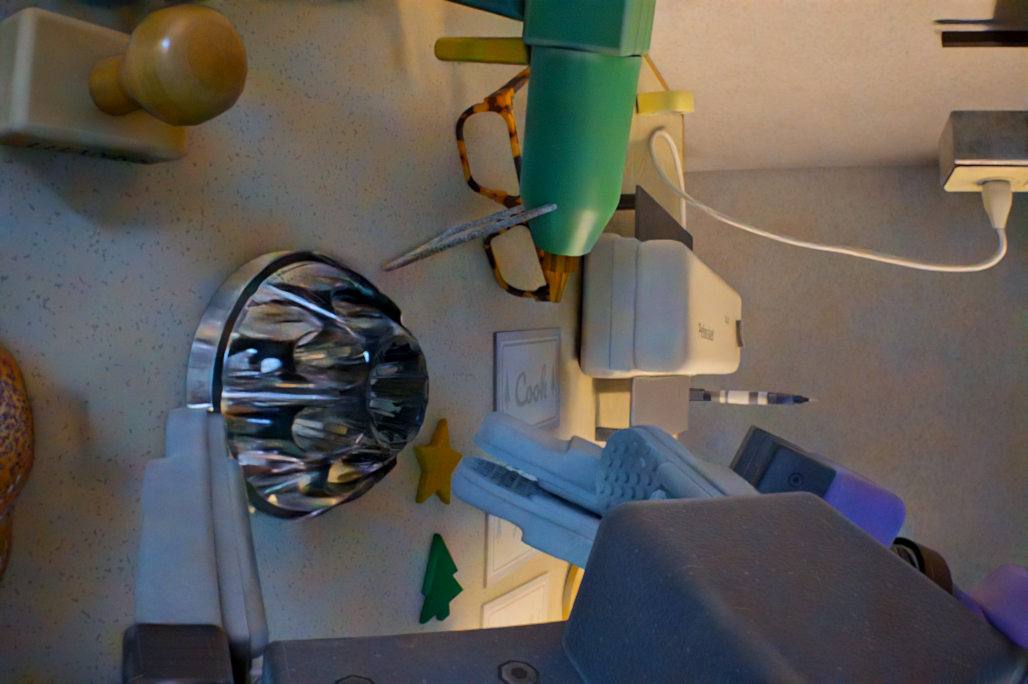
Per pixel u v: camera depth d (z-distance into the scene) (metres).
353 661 0.073
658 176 0.797
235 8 0.228
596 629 0.074
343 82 0.287
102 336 0.189
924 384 1.107
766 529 0.075
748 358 1.223
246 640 0.085
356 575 0.302
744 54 0.768
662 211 0.662
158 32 0.140
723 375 1.238
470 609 0.401
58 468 0.176
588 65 0.260
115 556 0.192
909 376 1.117
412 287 0.341
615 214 0.644
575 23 0.255
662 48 0.771
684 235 0.758
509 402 0.440
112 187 0.190
